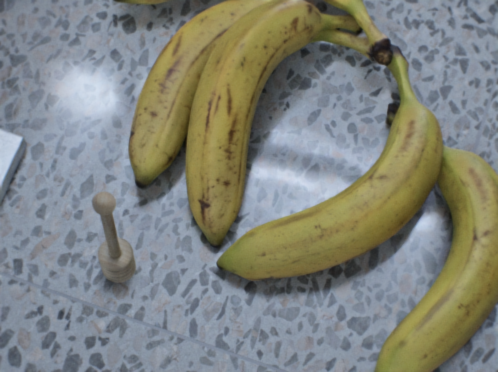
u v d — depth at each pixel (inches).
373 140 29.78
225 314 28.14
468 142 29.79
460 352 27.88
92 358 27.72
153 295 28.28
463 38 30.84
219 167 27.60
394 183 27.29
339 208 27.25
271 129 29.84
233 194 27.97
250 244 27.52
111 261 27.48
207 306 28.20
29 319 28.03
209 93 27.52
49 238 28.75
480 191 27.93
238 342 27.90
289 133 29.81
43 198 29.11
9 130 29.74
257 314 28.15
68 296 28.24
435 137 28.00
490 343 27.97
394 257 28.70
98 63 30.43
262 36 27.84
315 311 28.20
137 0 30.22
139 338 27.90
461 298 26.89
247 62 27.61
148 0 30.21
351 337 27.98
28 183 29.24
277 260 27.38
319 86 30.28
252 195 29.21
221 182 27.71
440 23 30.99
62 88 30.17
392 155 27.63
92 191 29.19
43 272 28.44
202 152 27.58
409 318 27.08
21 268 28.47
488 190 27.95
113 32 30.76
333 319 28.13
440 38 30.83
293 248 27.24
